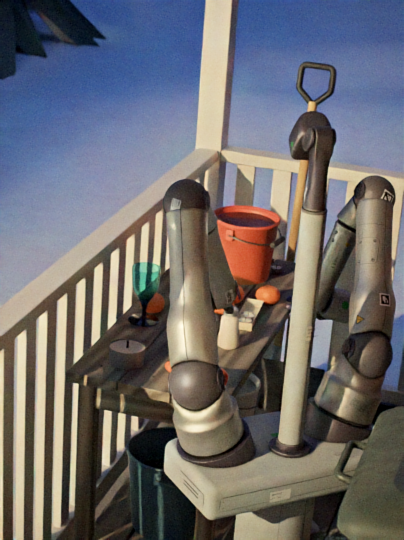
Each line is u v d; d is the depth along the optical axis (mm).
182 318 2658
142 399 3290
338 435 2835
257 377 4082
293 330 2690
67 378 3283
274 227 3870
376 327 2852
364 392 2836
